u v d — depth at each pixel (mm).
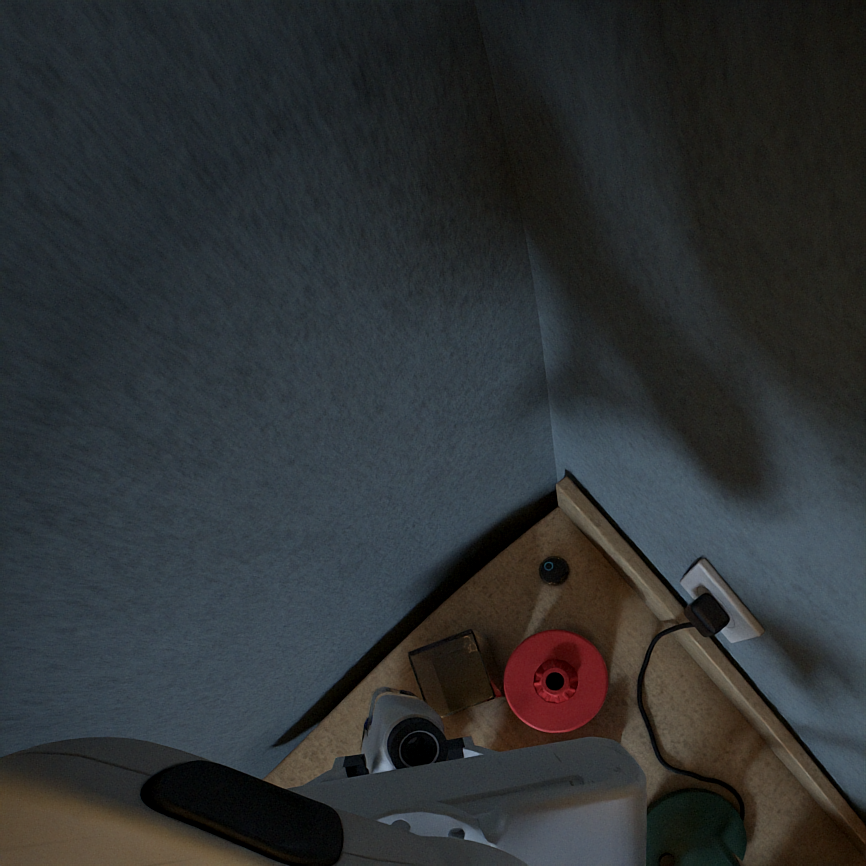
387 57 156
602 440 363
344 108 157
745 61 111
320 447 241
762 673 517
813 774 594
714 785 637
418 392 260
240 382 190
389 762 215
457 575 578
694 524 361
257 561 274
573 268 214
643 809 189
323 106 154
